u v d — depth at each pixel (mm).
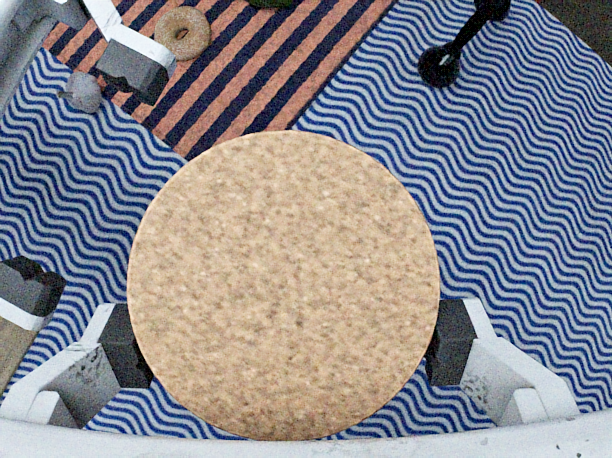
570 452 64
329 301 104
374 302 104
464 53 656
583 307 630
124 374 109
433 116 642
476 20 573
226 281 103
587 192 649
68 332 578
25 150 597
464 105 647
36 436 70
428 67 604
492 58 659
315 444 71
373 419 594
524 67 662
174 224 103
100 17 112
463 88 650
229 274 103
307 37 636
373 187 106
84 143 604
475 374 103
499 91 654
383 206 106
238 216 104
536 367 91
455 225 628
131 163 606
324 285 104
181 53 600
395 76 644
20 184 592
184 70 619
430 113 642
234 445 71
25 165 595
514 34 667
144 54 116
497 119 649
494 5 581
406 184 629
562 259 635
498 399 98
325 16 642
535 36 669
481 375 101
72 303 582
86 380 100
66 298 582
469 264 624
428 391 603
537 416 79
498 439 69
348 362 103
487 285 623
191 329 101
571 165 651
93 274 588
